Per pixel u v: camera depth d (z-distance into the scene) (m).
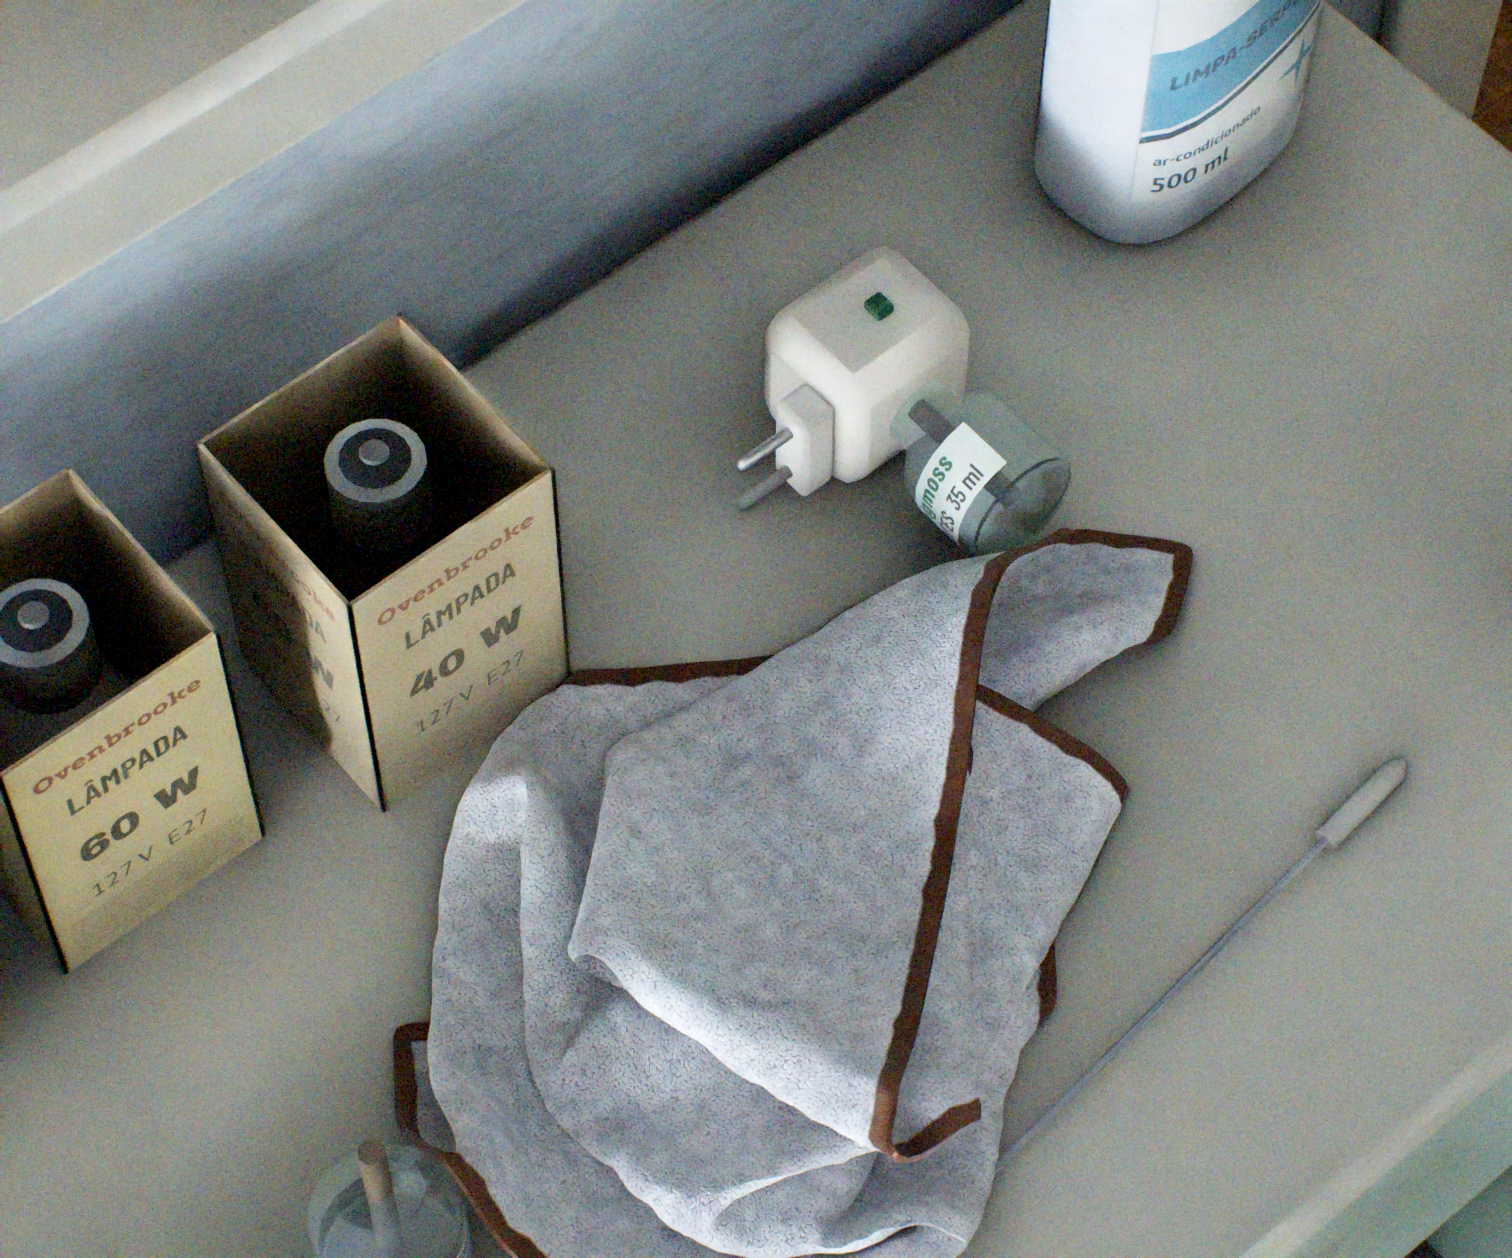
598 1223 0.929
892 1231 0.911
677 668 1.020
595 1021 0.939
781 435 1.024
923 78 1.141
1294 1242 0.943
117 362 0.989
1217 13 1.018
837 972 0.946
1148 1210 0.937
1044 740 0.991
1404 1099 0.954
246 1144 0.946
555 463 1.062
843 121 1.132
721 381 1.078
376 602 0.918
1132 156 1.066
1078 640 1.008
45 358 0.966
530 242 1.089
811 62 1.127
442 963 0.961
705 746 0.994
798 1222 0.912
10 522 0.931
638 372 1.080
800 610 1.035
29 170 0.427
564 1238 0.922
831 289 1.036
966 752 0.977
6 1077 0.956
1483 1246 1.433
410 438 0.940
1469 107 1.474
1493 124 2.299
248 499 0.928
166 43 0.438
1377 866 0.991
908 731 0.984
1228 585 1.040
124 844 0.946
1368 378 1.079
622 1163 0.932
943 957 0.950
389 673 0.948
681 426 1.069
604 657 1.026
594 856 0.960
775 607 1.035
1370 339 1.087
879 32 1.143
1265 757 1.009
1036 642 1.008
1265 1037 0.963
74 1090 0.954
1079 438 1.067
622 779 0.973
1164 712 1.017
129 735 0.911
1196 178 1.082
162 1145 0.946
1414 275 1.100
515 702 1.008
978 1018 0.947
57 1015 0.966
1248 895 0.986
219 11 0.441
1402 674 1.024
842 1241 0.910
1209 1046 0.962
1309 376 1.079
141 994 0.969
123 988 0.970
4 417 0.971
